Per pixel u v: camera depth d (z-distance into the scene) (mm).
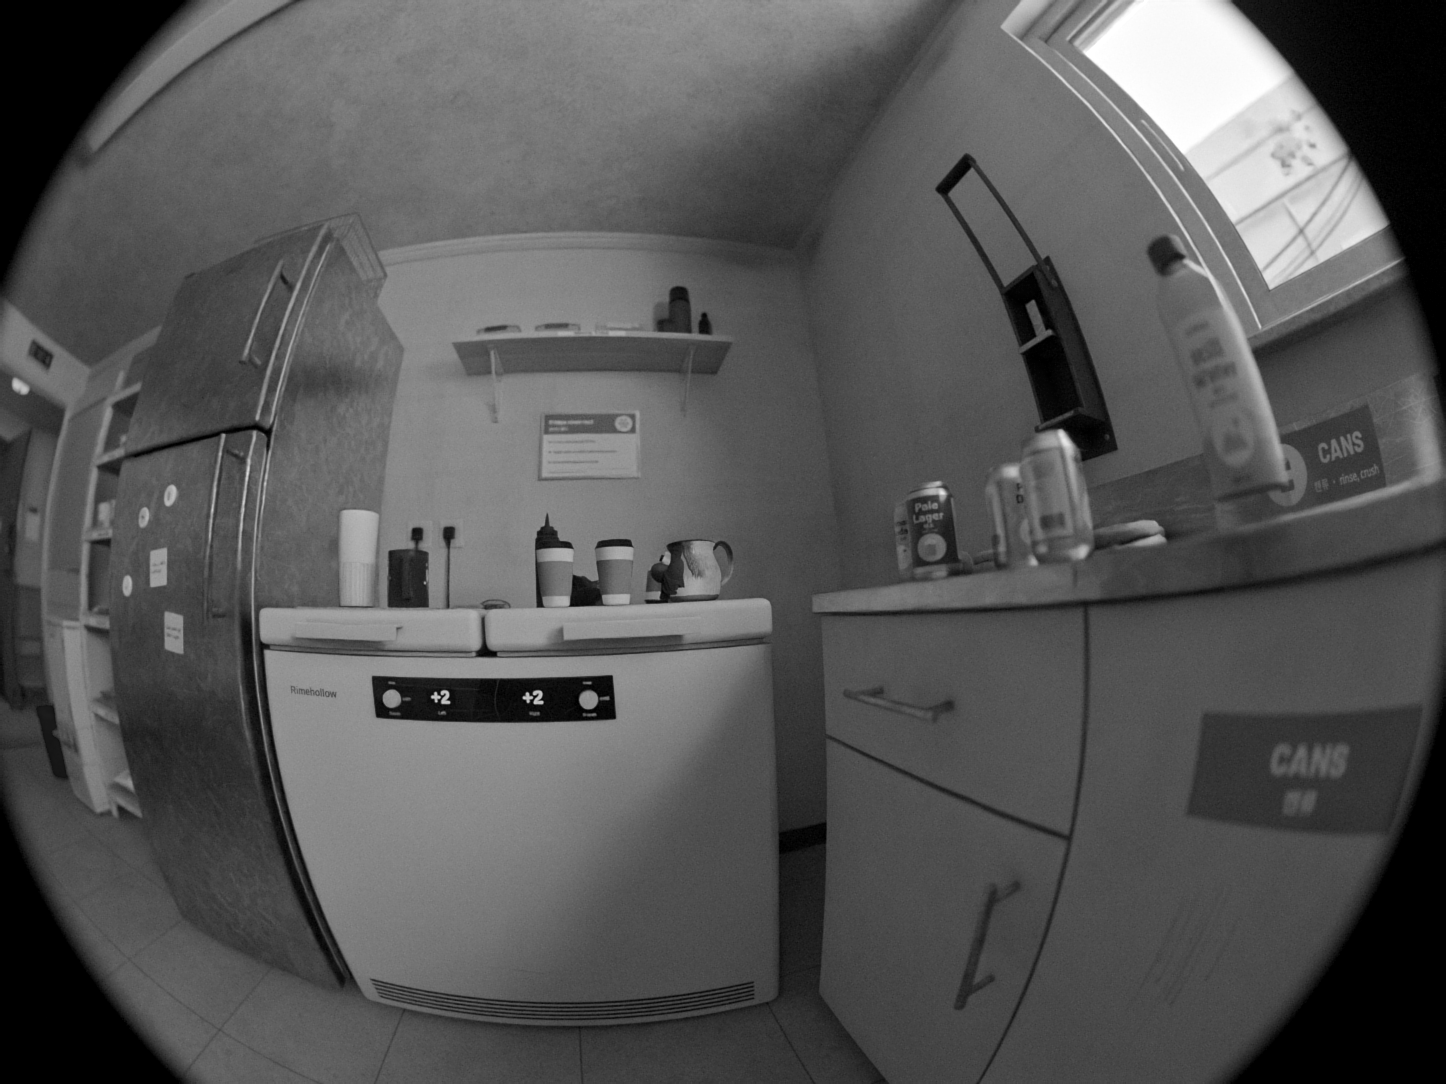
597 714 668
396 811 567
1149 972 105
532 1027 539
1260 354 246
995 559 472
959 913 329
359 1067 245
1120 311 493
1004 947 256
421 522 1279
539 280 1481
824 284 1524
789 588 1517
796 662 1487
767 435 1579
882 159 1034
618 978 592
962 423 949
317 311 718
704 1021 606
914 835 430
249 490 571
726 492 1516
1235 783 111
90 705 458
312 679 566
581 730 662
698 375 1556
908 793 453
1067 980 172
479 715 627
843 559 1541
